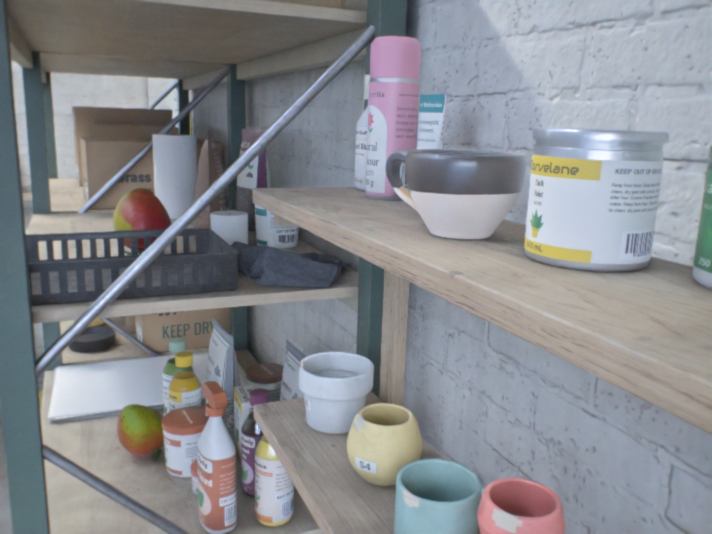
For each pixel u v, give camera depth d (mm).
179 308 1007
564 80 721
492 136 851
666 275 464
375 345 1104
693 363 289
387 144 831
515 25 794
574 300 389
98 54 1744
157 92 4082
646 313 366
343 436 926
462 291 438
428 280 480
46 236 1162
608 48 660
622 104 647
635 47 628
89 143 1860
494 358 877
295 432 933
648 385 297
